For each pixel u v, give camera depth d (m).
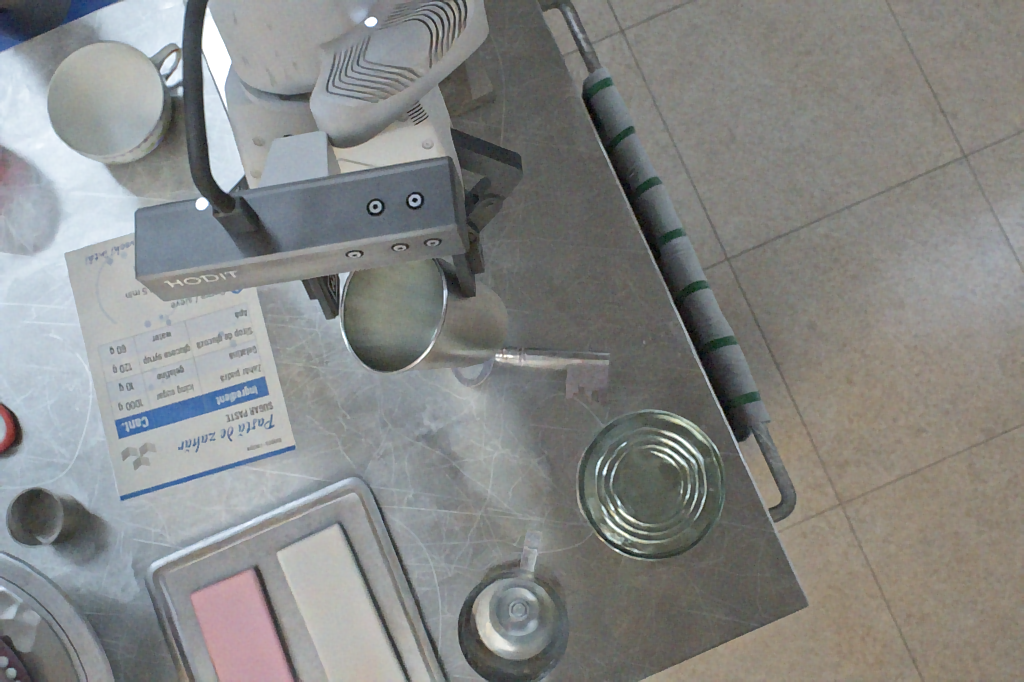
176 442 0.900
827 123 1.833
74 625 0.789
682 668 1.723
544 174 0.917
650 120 1.849
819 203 1.815
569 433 0.886
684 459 0.765
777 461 0.997
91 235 0.929
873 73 1.841
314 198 0.417
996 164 1.810
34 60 0.953
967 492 1.739
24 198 0.936
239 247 0.415
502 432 0.889
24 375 0.915
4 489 0.902
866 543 1.736
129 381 0.909
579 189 0.914
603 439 0.770
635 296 0.899
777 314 1.793
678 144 1.840
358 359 0.626
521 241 0.910
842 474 1.752
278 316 0.911
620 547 0.760
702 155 1.836
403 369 0.605
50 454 0.904
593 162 0.917
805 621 1.724
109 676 0.784
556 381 0.893
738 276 1.805
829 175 1.821
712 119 1.844
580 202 0.912
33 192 0.937
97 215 0.931
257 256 0.413
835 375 1.775
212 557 0.882
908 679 1.704
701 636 0.859
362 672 0.852
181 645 0.870
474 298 0.631
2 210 0.936
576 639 0.864
